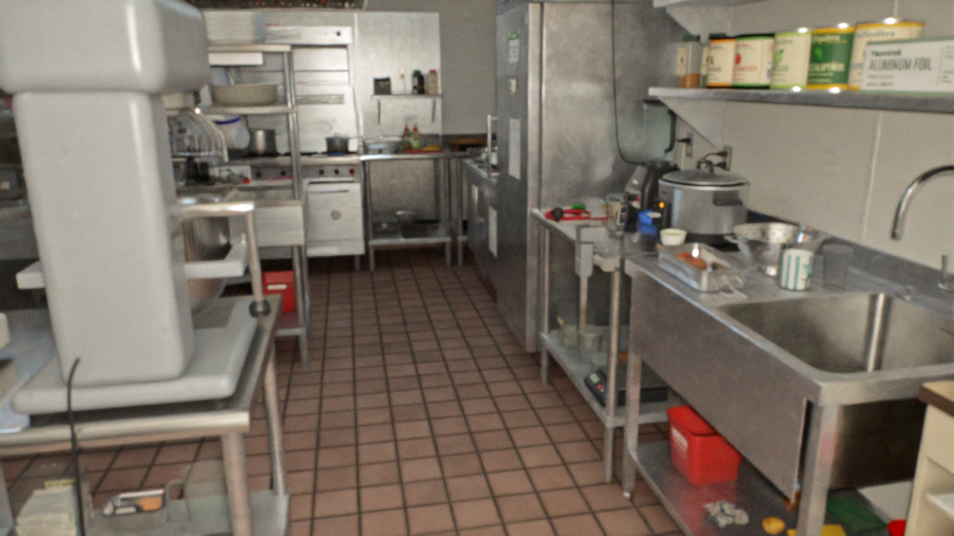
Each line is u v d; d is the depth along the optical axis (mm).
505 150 3608
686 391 1938
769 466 1561
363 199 6014
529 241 3275
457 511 2438
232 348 1417
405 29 5721
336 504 2484
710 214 2422
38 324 1743
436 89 5640
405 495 2534
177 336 1261
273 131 5449
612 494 2529
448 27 5783
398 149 5354
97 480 2646
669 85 3208
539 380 3481
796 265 1954
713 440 2173
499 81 3652
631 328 2302
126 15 1100
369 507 2466
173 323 1250
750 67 2290
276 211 3358
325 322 4339
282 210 3363
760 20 2598
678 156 3306
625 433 2453
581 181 3247
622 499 2499
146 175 1171
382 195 6036
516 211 3447
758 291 1969
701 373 1847
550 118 3143
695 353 1873
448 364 3686
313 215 5207
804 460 1502
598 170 3249
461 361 3723
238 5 5242
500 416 3120
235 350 1411
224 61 3280
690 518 2063
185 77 1316
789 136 2469
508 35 3397
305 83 5237
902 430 1481
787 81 2124
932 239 1886
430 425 3045
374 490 2567
